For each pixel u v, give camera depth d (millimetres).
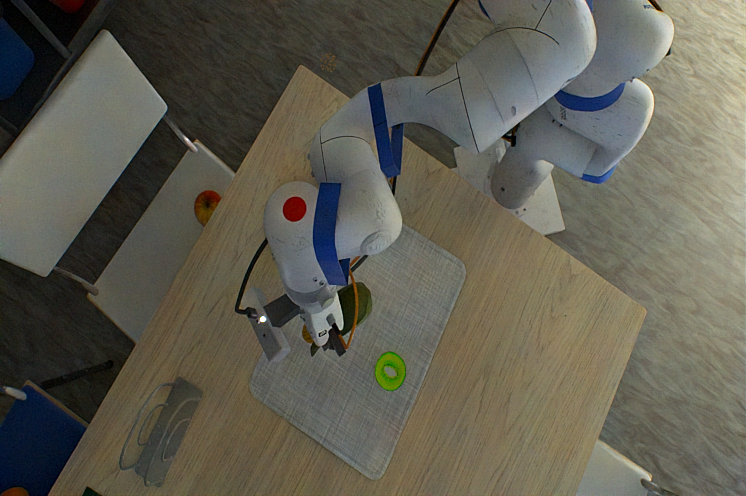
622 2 521
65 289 1617
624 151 737
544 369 863
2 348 1578
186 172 1215
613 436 1559
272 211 508
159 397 843
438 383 856
